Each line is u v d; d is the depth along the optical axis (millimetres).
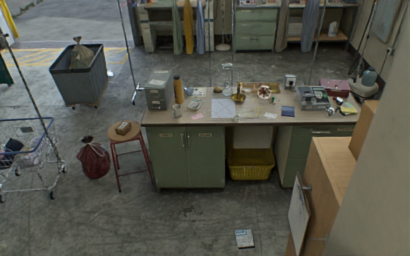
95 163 3157
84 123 4128
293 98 2766
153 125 2531
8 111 4421
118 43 6380
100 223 2844
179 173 2907
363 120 983
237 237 2644
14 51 6202
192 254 2570
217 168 2853
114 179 3286
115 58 5786
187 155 2785
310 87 2688
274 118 2525
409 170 454
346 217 680
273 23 5410
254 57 5640
